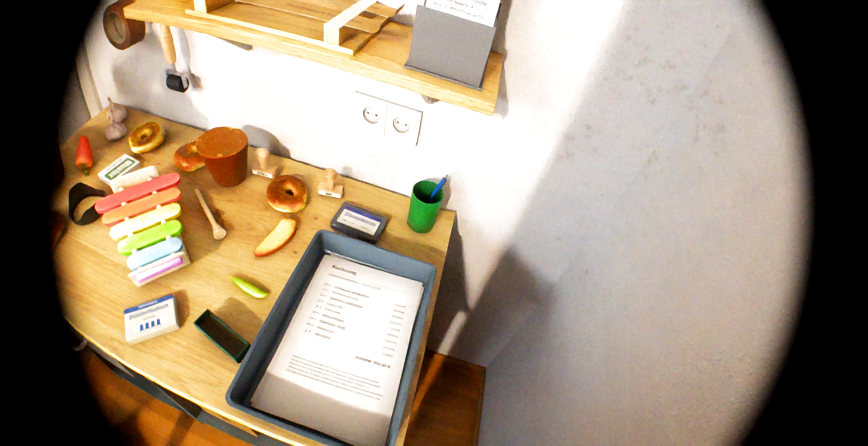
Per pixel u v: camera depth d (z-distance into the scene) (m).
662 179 0.608
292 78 0.739
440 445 1.245
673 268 0.515
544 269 0.960
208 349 0.532
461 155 0.774
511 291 1.058
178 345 0.523
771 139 0.373
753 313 0.345
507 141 0.725
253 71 0.747
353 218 0.767
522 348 1.090
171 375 0.489
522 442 0.865
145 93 0.859
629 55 0.560
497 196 0.827
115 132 0.770
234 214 0.726
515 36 0.587
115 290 0.550
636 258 0.626
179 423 1.085
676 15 0.500
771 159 0.369
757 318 0.337
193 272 0.615
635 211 0.673
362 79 0.705
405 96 0.710
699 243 0.472
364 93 0.723
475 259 0.997
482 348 1.337
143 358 0.492
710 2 0.471
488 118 0.701
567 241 0.872
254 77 0.757
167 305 0.542
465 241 0.957
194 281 0.604
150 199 0.632
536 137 0.704
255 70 0.744
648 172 0.661
